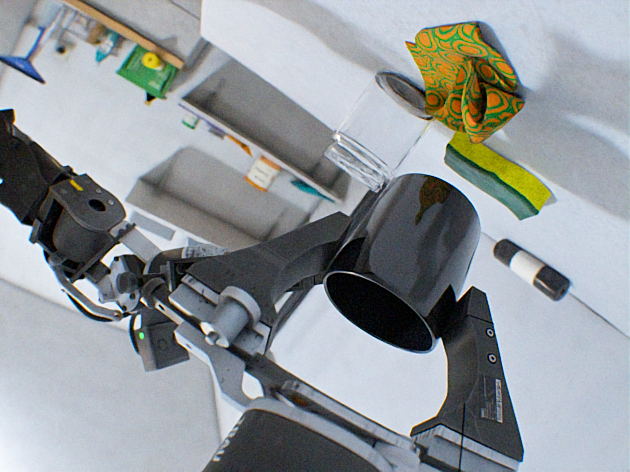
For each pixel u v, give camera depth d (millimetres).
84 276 284
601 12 72
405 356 857
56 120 1192
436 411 704
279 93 1511
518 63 137
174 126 1417
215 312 105
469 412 109
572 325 561
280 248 144
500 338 664
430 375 769
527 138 203
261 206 1761
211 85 1388
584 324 543
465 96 158
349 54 296
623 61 82
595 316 530
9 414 910
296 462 75
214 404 1798
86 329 1601
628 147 120
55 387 1183
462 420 107
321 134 1681
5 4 720
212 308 118
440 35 149
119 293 276
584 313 551
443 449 100
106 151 1350
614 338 471
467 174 316
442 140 360
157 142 1423
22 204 222
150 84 1206
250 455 78
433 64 201
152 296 121
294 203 1818
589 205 209
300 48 379
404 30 187
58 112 1180
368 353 951
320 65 402
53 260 245
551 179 229
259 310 112
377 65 278
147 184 1469
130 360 1655
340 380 986
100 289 287
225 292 110
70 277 269
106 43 1046
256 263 135
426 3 143
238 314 107
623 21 68
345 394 952
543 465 470
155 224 1354
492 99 154
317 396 92
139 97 1298
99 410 1262
